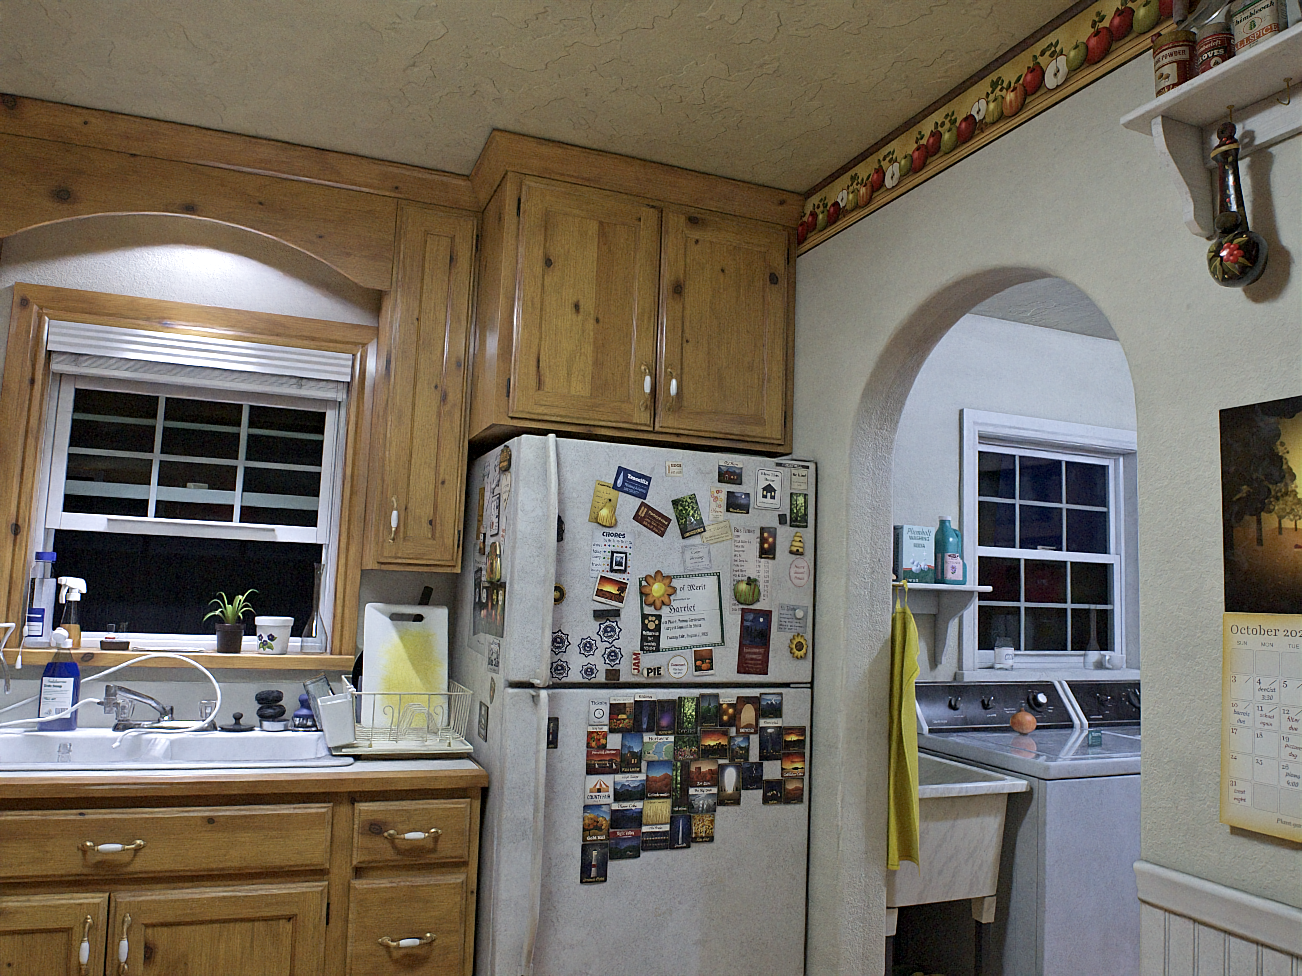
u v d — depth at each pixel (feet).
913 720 7.659
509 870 6.793
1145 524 4.977
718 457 7.707
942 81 6.597
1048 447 12.566
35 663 7.785
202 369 8.574
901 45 6.184
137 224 8.510
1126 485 12.970
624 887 7.096
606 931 7.014
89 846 6.128
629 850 7.126
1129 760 8.721
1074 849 8.394
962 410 11.735
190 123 7.612
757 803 7.561
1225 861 4.383
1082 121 5.583
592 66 6.605
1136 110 4.692
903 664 7.855
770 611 7.752
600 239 7.971
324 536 9.117
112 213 7.540
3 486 7.881
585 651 7.144
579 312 7.843
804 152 7.784
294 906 6.616
